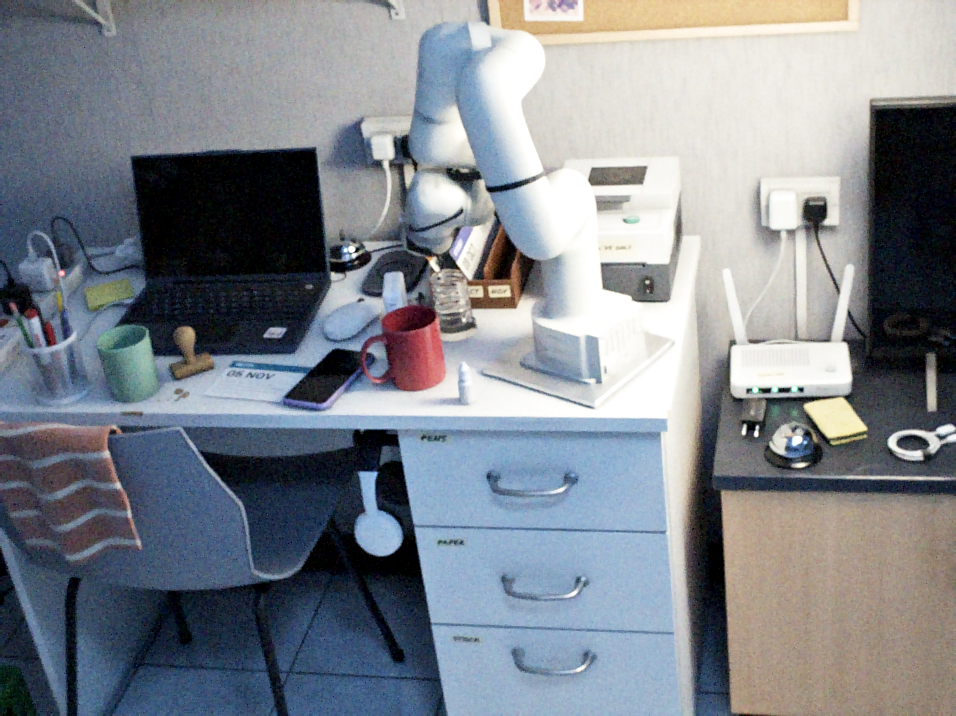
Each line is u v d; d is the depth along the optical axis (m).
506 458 2.149
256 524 2.440
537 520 2.197
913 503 2.207
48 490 2.084
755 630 2.390
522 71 1.904
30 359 2.383
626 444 2.096
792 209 2.392
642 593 2.230
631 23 2.341
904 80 2.314
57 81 2.605
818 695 2.436
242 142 2.597
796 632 2.376
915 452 2.208
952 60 2.283
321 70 2.497
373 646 2.841
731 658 2.430
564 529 2.202
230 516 2.134
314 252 2.454
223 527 2.148
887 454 2.234
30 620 2.523
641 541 2.180
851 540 2.263
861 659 2.379
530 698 2.387
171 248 2.502
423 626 2.874
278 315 2.377
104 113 2.620
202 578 2.233
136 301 2.478
